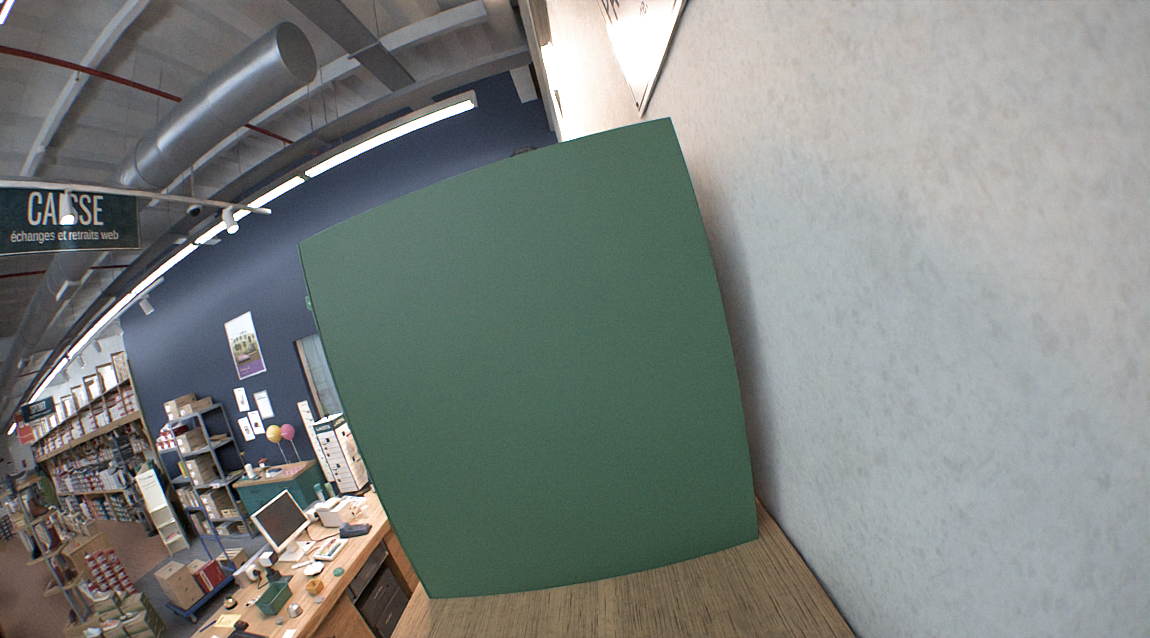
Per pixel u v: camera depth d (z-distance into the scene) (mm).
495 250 263
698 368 267
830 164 136
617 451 279
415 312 272
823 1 94
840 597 190
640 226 256
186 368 4242
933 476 108
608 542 291
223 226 2900
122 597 1763
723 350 265
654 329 265
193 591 2344
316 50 2406
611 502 285
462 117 3690
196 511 4195
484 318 270
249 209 2478
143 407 4416
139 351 4271
